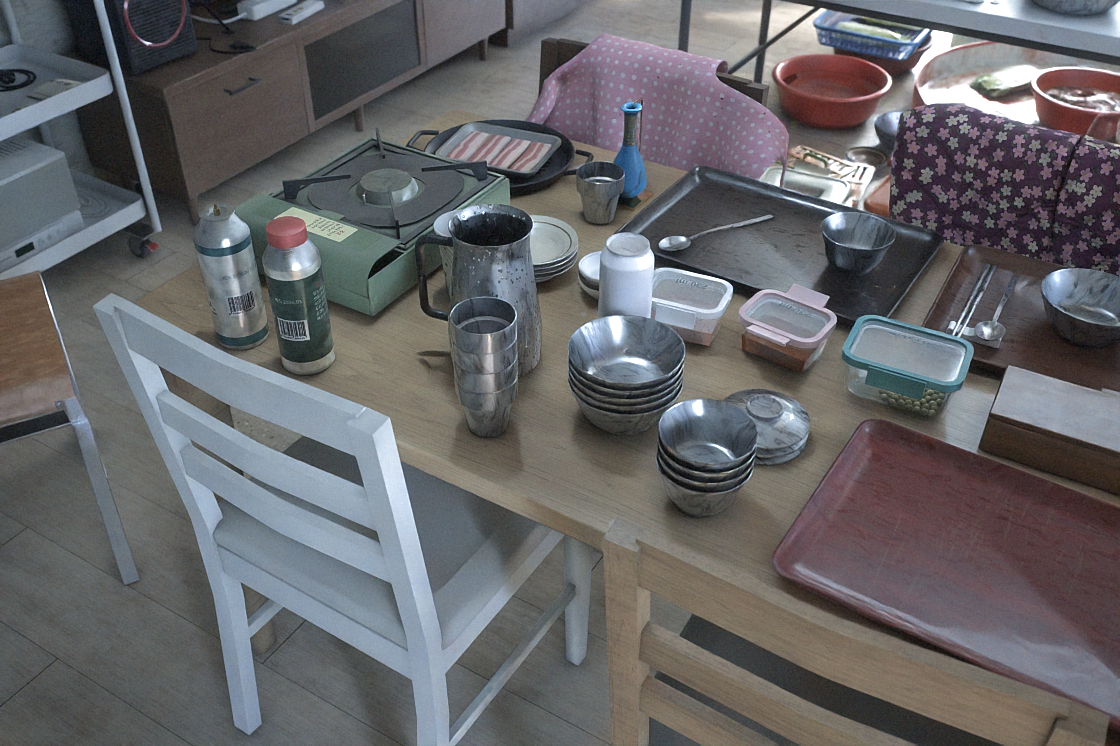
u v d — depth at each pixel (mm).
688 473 1106
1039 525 1151
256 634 1875
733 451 1168
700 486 1111
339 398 1113
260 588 1533
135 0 2722
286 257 1261
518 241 1249
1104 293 1448
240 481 1364
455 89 3874
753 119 1767
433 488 1575
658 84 1840
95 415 2427
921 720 1269
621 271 1276
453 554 1473
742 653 1344
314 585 1444
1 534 2136
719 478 1106
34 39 2857
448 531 1507
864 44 3814
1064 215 1569
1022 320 1455
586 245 1617
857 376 1366
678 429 1171
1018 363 1378
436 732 1455
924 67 3825
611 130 1885
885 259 1576
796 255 1584
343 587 1431
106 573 2057
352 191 1601
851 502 1177
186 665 1890
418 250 1313
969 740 1248
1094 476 1199
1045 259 1613
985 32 2456
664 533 1149
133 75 2823
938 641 1025
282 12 3205
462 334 1168
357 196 1589
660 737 1252
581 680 1870
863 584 1085
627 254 1269
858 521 1155
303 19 3159
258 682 1863
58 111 2533
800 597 1080
